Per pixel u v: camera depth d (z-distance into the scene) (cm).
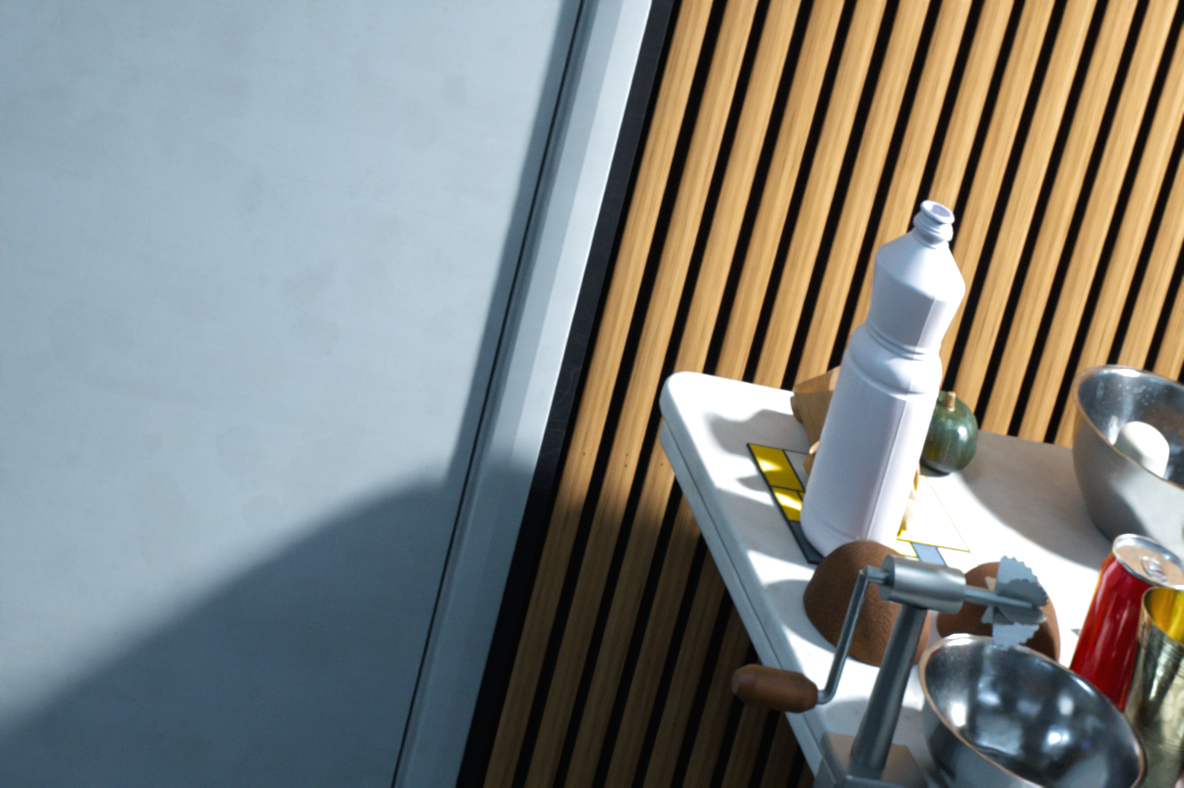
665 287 291.1
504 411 290.6
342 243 281.5
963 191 296.7
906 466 260.4
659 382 296.2
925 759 242.8
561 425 293.4
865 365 257.8
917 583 231.0
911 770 238.2
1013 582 233.2
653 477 298.5
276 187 277.9
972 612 257.6
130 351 280.3
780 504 269.6
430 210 282.5
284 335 283.5
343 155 278.3
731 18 282.5
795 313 295.7
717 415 280.6
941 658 244.4
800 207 291.7
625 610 303.4
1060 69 292.9
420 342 287.2
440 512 294.5
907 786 236.1
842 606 252.4
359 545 293.6
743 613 260.7
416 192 281.5
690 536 302.1
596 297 289.3
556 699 305.2
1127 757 242.2
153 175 274.5
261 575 292.2
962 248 297.6
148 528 287.4
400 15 274.7
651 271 291.5
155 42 270.0
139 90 271.3
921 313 255.4
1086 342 305.1
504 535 295.3
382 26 274.7
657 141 285.3
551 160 283.4
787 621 253.7
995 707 248.1
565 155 282.3
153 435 284.0
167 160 274.3
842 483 260.5
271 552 291.6
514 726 305.2
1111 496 281.4
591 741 308.1
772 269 294.7
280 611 294.2
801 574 261.1
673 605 304.6
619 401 295.9
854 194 292.5
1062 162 296.8
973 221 296.8
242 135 275.2
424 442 291.3
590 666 306.2
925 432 260.9
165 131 273.3
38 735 292.7
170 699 294.8
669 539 302.0
